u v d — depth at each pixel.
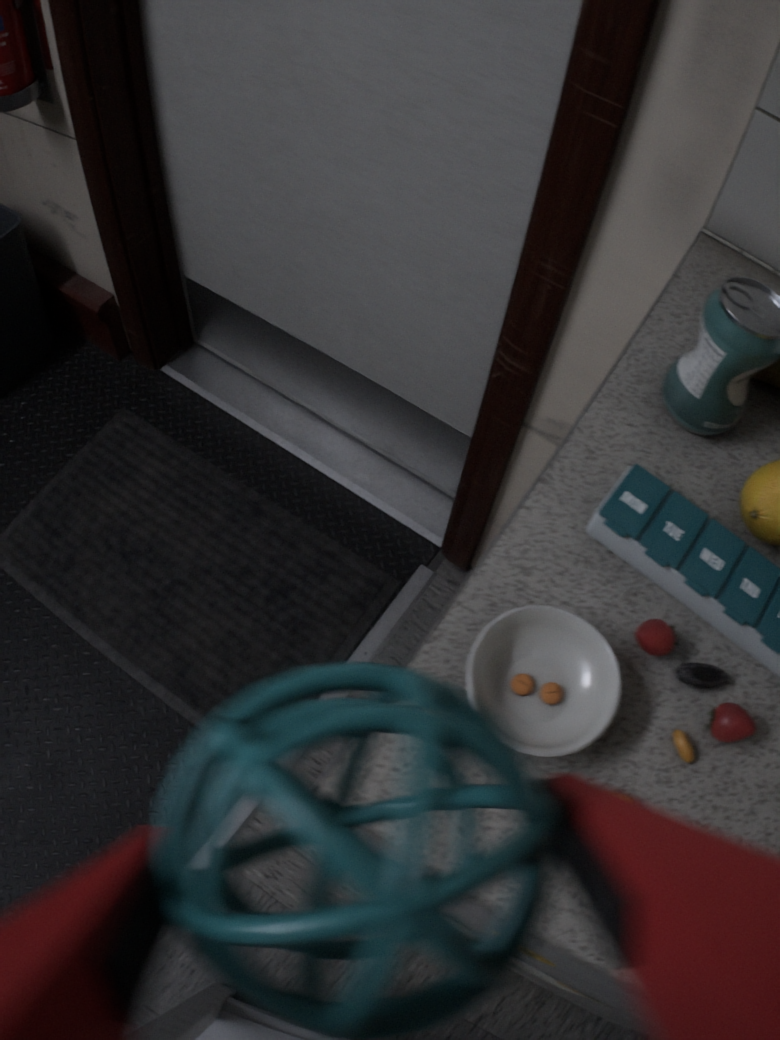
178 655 1.340
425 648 0.435
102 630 1.352
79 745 1.246
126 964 0.060
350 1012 0.060
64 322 1.722
